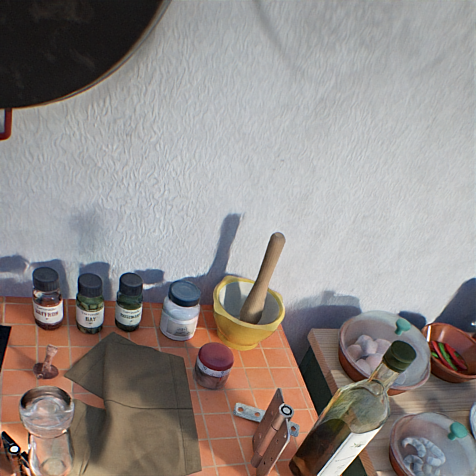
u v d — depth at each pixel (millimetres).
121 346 797
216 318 819
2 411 674
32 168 650
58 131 620
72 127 621
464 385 1032
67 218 720
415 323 1163
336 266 941
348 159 758
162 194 727
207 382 792
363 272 974
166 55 582
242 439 764
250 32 584
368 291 1025
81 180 679
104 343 798
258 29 584
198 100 632
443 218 909
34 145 627
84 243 762
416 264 994
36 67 498
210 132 670
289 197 787
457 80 698
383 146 754
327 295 1003
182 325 819
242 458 742
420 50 651
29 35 474
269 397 835
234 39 586
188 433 739
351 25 605
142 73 591
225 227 803
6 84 504
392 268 986
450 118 744
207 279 886
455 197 875
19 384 708
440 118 740
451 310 1157
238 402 808
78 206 709
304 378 1069
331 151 739
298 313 1027
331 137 721
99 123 625
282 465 756
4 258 748
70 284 819
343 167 767
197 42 579
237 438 763
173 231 785
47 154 640
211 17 562
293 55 617
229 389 820
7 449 604
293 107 670
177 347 844
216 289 836
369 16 602
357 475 893
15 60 489
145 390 763
